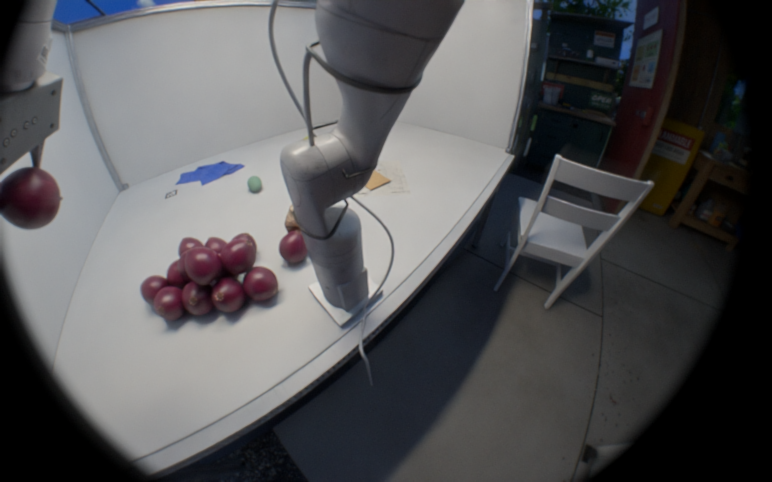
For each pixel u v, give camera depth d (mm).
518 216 1109
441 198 694
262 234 552
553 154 2104
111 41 518
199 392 182
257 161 1011
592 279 933
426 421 510
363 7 88
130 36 580
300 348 288
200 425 136
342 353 287
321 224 230
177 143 936
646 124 947
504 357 699
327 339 308
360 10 89
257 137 1294
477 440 401
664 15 606
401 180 809
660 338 402
